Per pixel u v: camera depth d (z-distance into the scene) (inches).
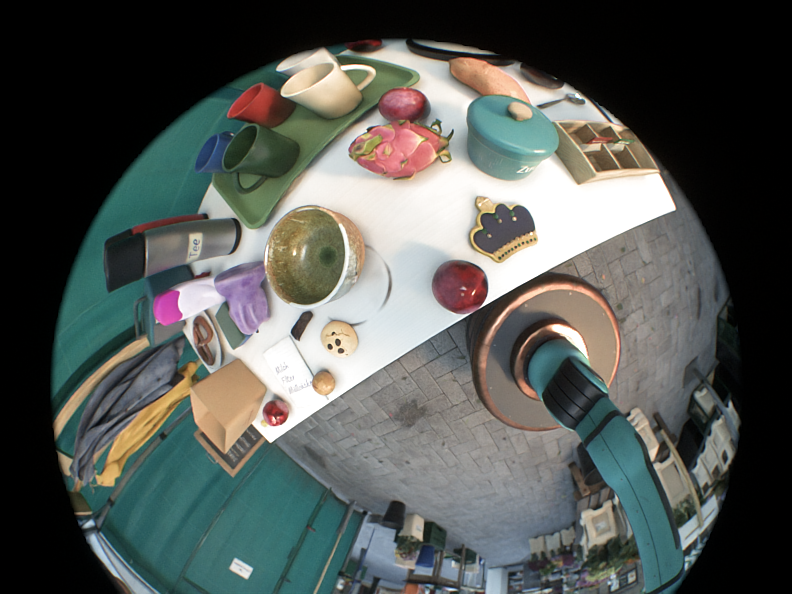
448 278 7.28
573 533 69.32
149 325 9.94
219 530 44.76
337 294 8.44
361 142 3.69
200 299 10.11
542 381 17.99
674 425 27.50
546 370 17.53
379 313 11.08
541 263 7.37
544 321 18.33
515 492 63.10
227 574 36.41
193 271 12.01
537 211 5.98
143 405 14.59
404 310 10.65
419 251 8.77
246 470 65.78
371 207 7.91
